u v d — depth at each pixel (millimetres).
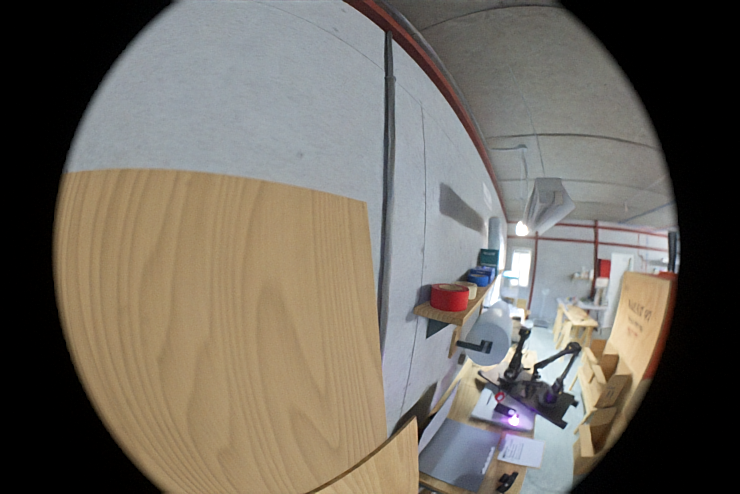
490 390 980
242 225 182
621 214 1392
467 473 388
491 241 1340
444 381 1006
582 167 1043
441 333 782
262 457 125
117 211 70
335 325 254
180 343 112
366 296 305
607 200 1323
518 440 467
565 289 3236
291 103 241
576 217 2866
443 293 516
